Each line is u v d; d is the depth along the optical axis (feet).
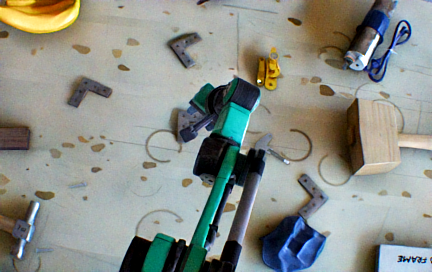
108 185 2.904
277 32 3.410
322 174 3.023
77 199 2.856
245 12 3.459
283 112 3.170
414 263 2.772
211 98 2.490
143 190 2.908
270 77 3.228
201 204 2.900
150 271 1.524
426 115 3.242
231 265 1.491
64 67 3.193
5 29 3.286
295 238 2.813
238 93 2.234
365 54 3.201
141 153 2.997
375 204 2.968
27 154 2.940
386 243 2.874
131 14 3.390
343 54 3.381
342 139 3.125
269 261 2.767
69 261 2.709
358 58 3.195
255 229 2.862
